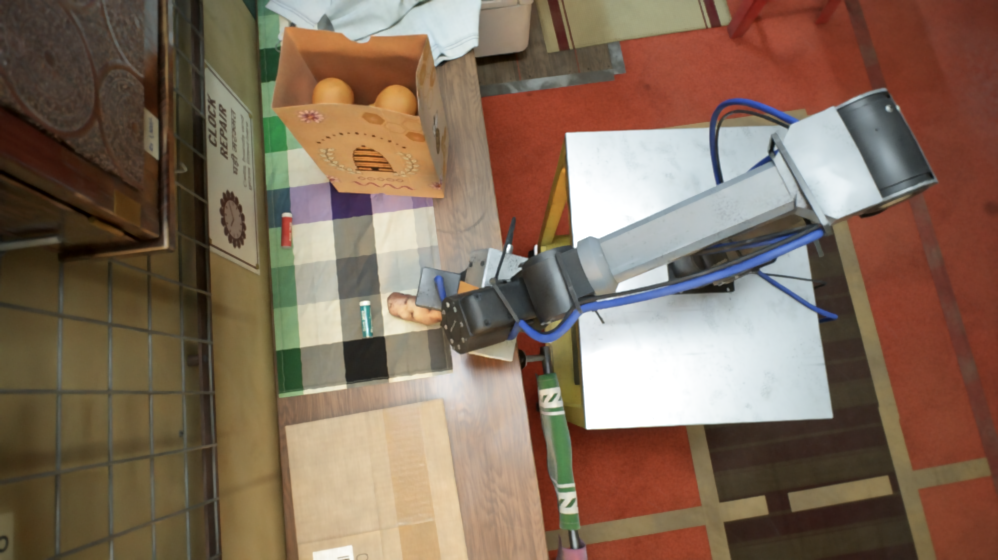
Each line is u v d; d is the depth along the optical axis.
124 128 0.338
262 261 0.783
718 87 1.779
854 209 0.418
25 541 0.339
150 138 0.373
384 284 0.792
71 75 0.292
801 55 1.802
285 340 0.776
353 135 0.642
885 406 1.568
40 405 0.366
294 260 0.800
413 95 0.689
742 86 1.780
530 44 1.811
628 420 0.796
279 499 0.727
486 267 0.633
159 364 0.507
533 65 1.796
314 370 0.767
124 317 0.466
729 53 1.804
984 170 1.718
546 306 0.499
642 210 0.862
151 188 0.367
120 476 0.434
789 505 1.515
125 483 0.438
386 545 0.717
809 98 1.770
